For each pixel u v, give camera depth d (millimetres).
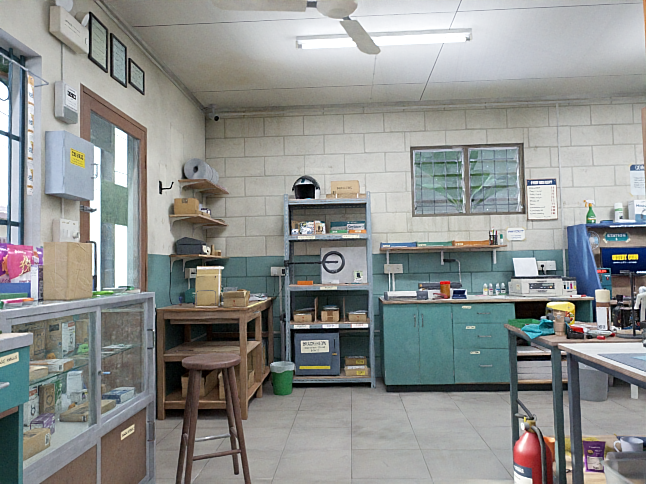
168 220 3905
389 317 4177
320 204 4773
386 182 4848
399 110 4877
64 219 2407
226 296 3558
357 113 4898
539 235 4747
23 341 1232
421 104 4859
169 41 3492
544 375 4183
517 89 4600
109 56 2994
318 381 4375
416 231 4810
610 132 4759
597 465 2113
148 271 3495
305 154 4905
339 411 3667
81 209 2629
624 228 4682
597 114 4773
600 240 4688
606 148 4753
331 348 4411
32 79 2132
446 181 5396
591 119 4774
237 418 2339
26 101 2319
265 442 3044
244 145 4942
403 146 4856
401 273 4800
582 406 3663
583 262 4404
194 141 4617
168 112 3962
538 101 4810
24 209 2294
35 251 2065
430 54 3797
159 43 3519
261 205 4903
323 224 4572
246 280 4874
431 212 6452
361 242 4833
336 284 4447
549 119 4795
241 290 3899
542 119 4799
